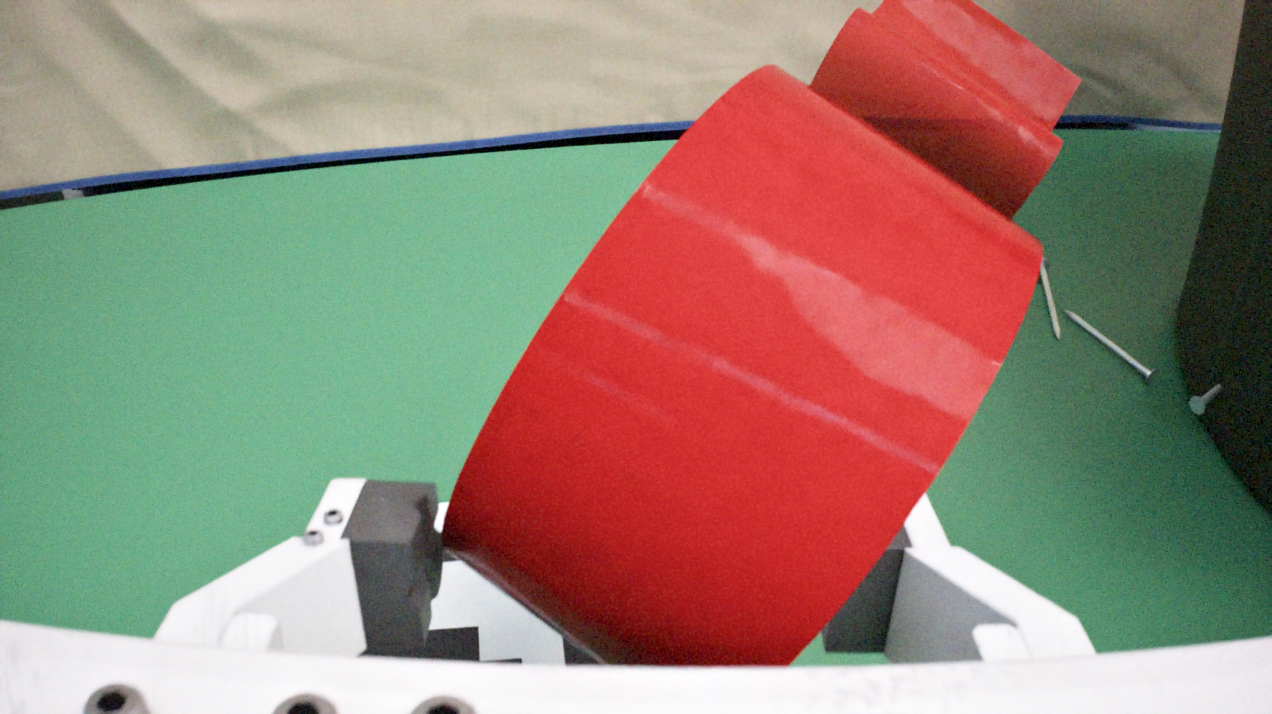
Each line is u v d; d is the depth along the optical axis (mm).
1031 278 117
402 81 405
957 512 284
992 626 104
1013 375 329
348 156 426
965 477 295
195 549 270
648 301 109
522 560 124
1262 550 270
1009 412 316
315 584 117
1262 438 273
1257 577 263
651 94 433
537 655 248
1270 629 248
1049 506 286
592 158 428
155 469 291
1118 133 467
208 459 295
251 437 303
